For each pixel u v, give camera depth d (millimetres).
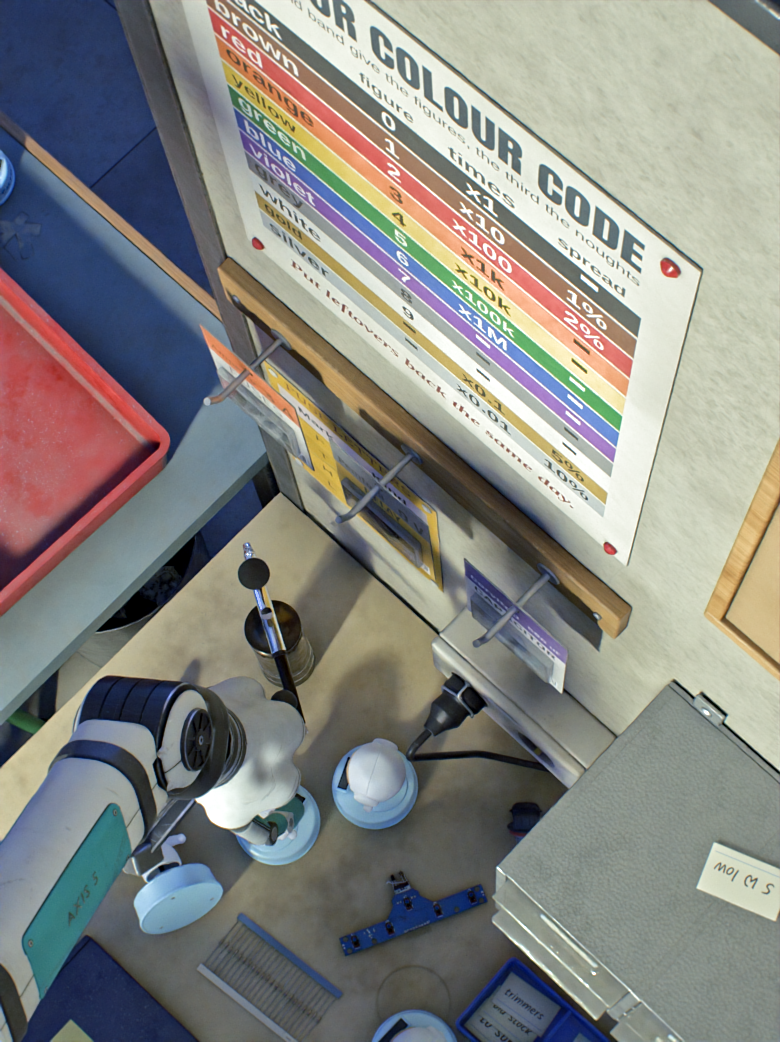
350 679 1709
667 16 584
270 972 1638
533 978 1610
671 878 1173
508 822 1665
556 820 1187
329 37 802
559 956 1391
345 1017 1624
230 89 958
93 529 1790
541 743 1485
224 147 1045
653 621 1142
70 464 1823
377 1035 1597
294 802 1459
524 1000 1614
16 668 1769
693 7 569
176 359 1851
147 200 2747
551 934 1299
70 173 1917
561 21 639
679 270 716
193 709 1212
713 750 1194
